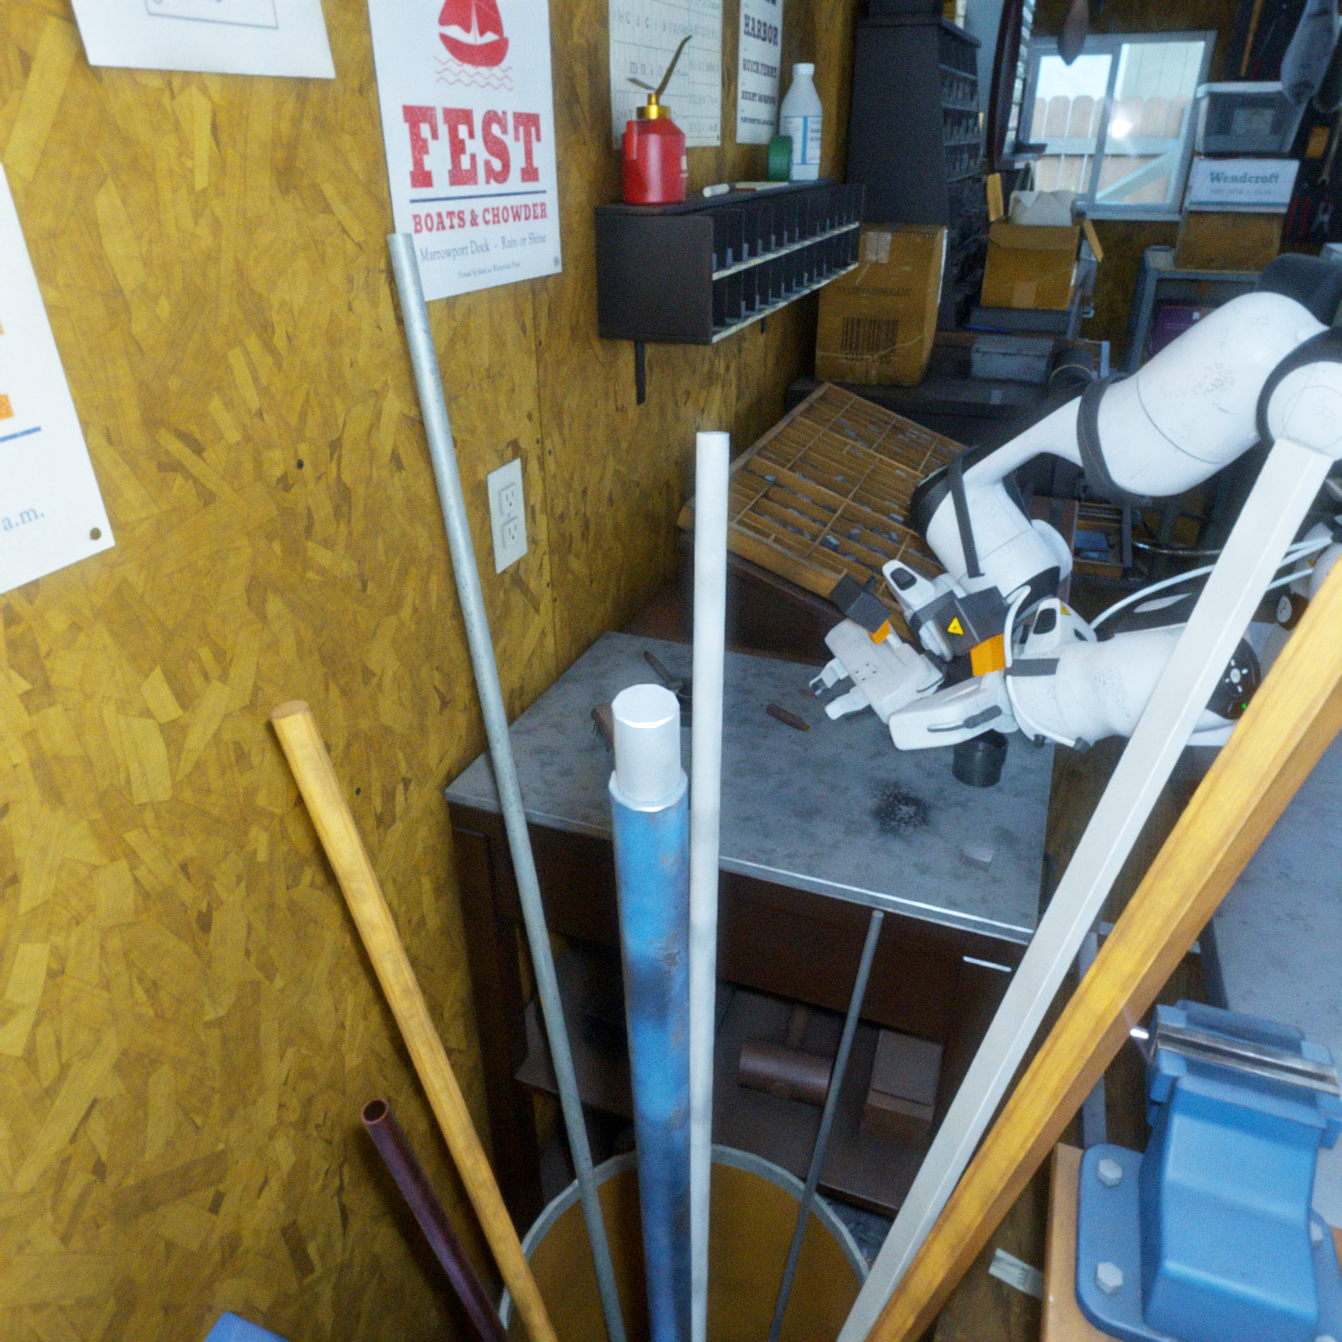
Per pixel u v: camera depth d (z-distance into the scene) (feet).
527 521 3.849
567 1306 3.659
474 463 3.428
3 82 1.777
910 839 3.310
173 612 2.331
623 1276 3.833
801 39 6.012
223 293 2.309
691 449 5.431
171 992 2.529
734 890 3.280
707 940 3.171
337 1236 3.449
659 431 4.955
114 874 2.300
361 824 3.170
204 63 2.146
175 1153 2.640
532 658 4.084
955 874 3.153
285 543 2.637
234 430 2.409
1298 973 3.156
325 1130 3.272
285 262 2.470
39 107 1.844
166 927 2.476
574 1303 3.691
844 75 7.067
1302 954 3.228
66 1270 2.365
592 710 3.832
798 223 5.080
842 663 3.926
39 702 2.049
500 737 2.782
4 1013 2.095
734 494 4.776
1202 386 2.602
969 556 3.424
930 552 5.091
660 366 4.825
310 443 2.661
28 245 1.868
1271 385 2.314
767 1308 3.861
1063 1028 1.490
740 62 5.125
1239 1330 1.829
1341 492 3.744
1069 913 2.201
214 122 2.207
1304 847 3.708
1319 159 12.425
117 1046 2.395
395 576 3.115
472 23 2.992
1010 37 6.310
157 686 2.324
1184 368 2.635
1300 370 2.251
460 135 3.032
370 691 3.095
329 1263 3.431
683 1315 1.733
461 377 3.267
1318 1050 2.037
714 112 4.911
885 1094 3.911
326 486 2.749
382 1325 3.857
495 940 3.846
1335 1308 1.943
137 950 2.402
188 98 2.135
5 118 1.791
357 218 2.683
